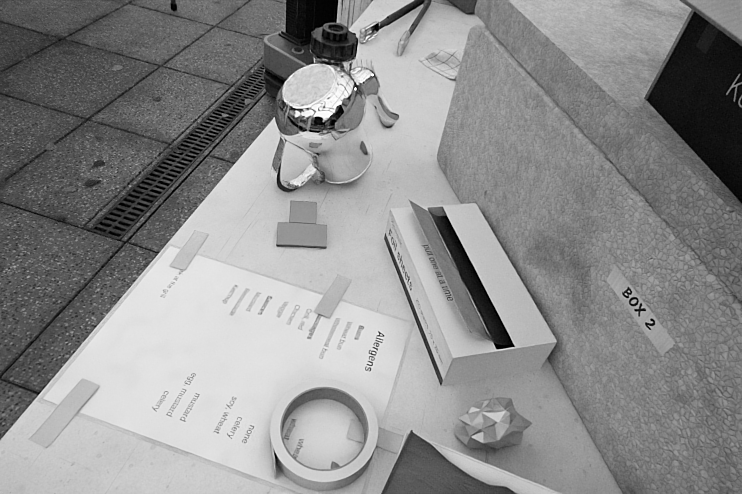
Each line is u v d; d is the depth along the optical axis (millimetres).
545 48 538
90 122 2026
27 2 2665
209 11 2870
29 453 446
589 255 500
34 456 445
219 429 480
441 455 412
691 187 387
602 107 467
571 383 543
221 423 484
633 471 468
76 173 1812
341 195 739
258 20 2870
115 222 1674
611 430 491
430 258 601
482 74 665
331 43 778
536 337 540
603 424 501
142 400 490
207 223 666
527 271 604
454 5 1318
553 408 542
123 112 2100
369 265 651
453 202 761
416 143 857
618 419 481
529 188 587
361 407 491
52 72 2238
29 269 1501
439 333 535
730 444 374
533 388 556
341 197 736
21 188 1726
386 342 572
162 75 2337
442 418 518
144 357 522
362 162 721
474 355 516
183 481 446
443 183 790
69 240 1596
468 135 715
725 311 369
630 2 649
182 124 2094
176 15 2782
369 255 663
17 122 1968
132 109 2123
